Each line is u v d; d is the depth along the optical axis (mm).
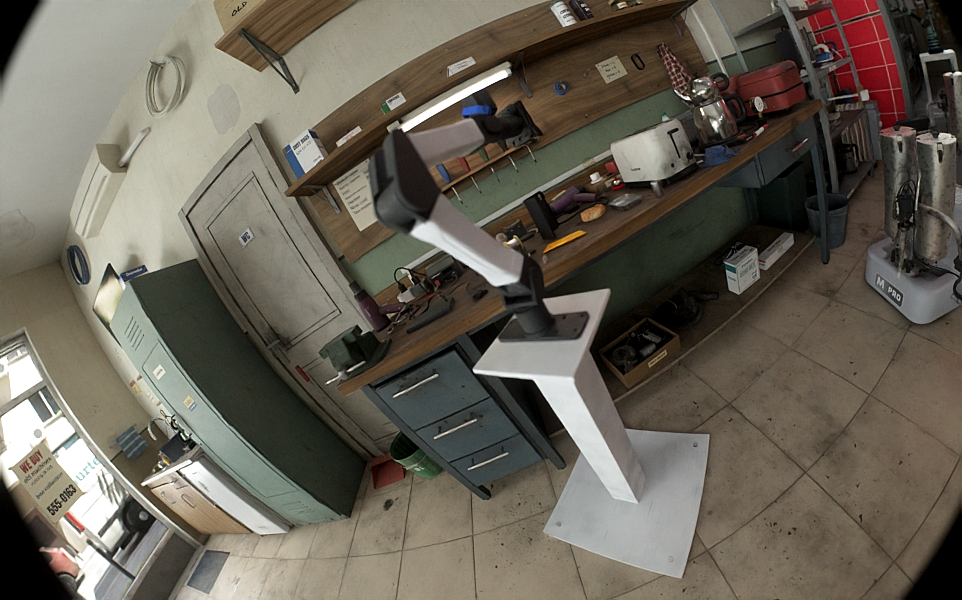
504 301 535
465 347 789
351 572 845
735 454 640
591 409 542
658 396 1054
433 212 369
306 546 1055
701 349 1109
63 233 824
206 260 1119
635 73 1085
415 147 366
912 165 290
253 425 1048
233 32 610
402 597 685
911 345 333
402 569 816
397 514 1129
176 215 1060
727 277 1057
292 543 1096
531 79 1074
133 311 727
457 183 1171
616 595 472
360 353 743
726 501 536
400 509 1155
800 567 233
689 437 799
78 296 1024
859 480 270
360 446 1533
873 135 798
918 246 323
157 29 627
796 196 1073
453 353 773
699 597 345
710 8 980
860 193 949
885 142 366
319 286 1235
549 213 964
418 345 720
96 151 666
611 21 872
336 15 906
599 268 1374
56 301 796
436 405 822
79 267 969
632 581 489
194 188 1041
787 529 341
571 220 979
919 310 322
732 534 441
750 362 876
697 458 713
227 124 981
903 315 412
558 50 1023
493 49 1021
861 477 270
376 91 1030
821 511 303
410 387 747
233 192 1055
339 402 1437
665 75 1092
